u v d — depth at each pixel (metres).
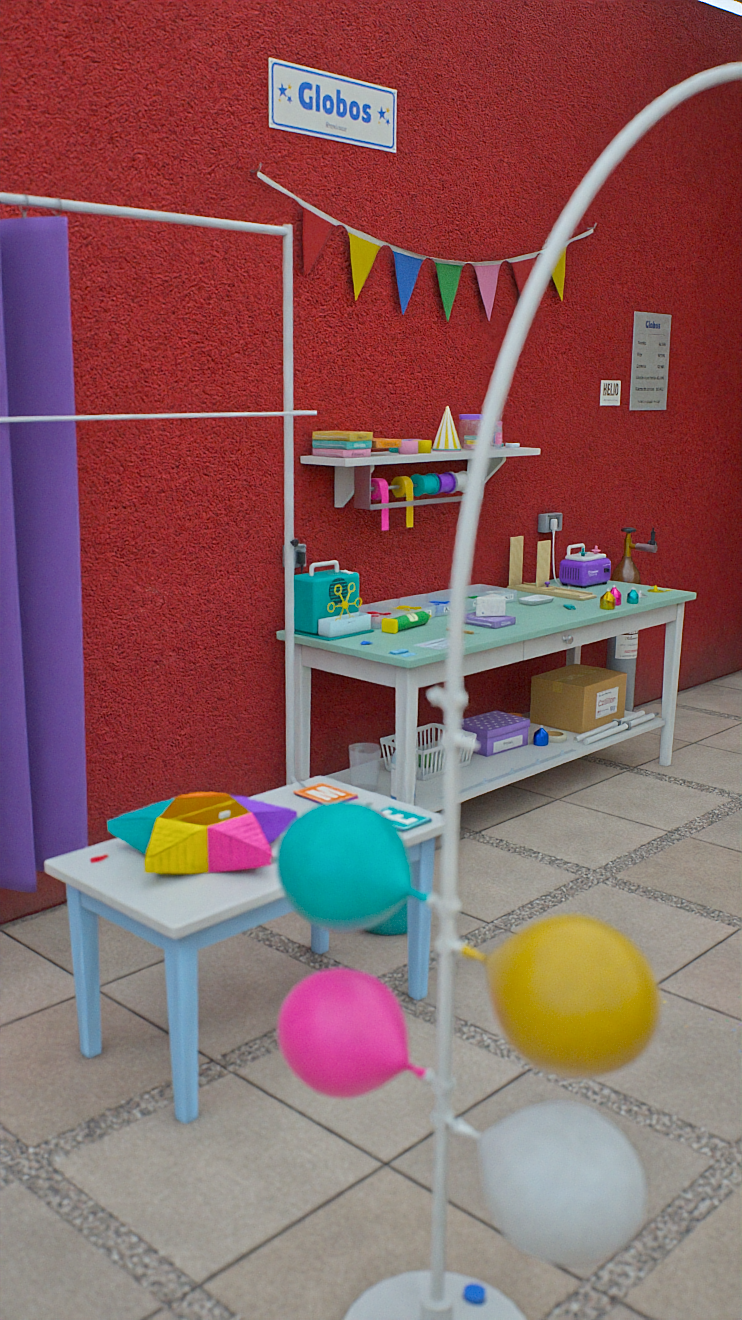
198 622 3.960
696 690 6.437
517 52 4.641
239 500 4.001
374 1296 2.059
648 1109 2.704
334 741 4.525
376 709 4.667
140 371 3.637
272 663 4.230
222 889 2.657
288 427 3.693
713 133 5.768
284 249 3.577
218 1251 2.245
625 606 4.682
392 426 4.475
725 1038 3.000
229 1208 2.366
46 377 3.027
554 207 4.964
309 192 4.000
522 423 5.041
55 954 3.417
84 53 3.325
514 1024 1.600
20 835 3.152
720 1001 3.183
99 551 3.637
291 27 3.831
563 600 4.799
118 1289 2.144
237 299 3.858
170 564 3.838
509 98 4.650
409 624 4.196
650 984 1.593
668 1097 2.749
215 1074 2.834
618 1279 2.181
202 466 3.867
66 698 3.216
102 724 3.748
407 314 4.435
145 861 2.633
